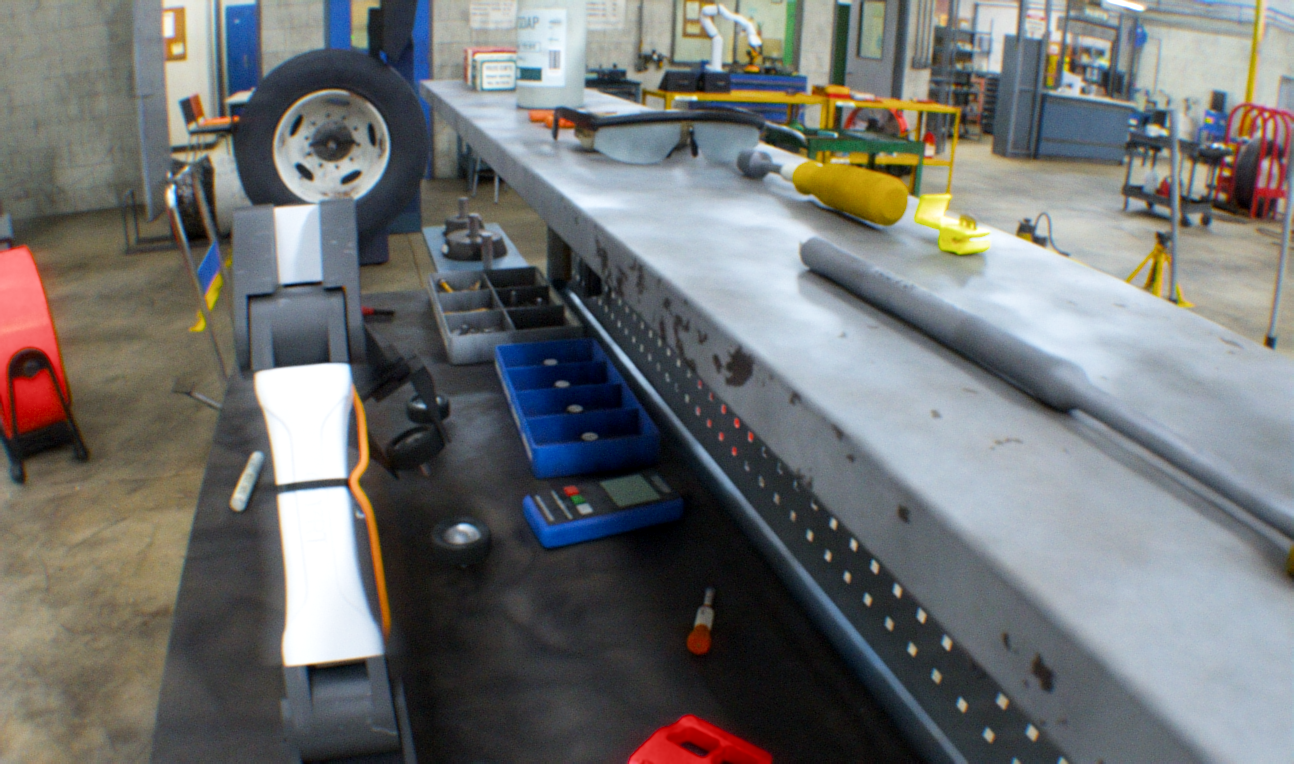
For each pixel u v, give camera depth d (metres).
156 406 2.998
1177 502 0.202
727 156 0.671
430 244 2.174
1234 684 0.136
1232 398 0.269
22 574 1.962
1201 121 14.388
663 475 1.041
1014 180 9.085
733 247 0.420
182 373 3.297
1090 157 11.439
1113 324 0.340
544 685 0.697
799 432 0.264
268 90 3.765
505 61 1.255
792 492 0.881
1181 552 0.180
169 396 3.087
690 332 0.343
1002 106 10.928
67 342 3.564
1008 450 0.229
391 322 1.498
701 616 0.771
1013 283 0.389
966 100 12.902
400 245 5.236
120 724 1.548
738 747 0.607
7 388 2.214
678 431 1.169
